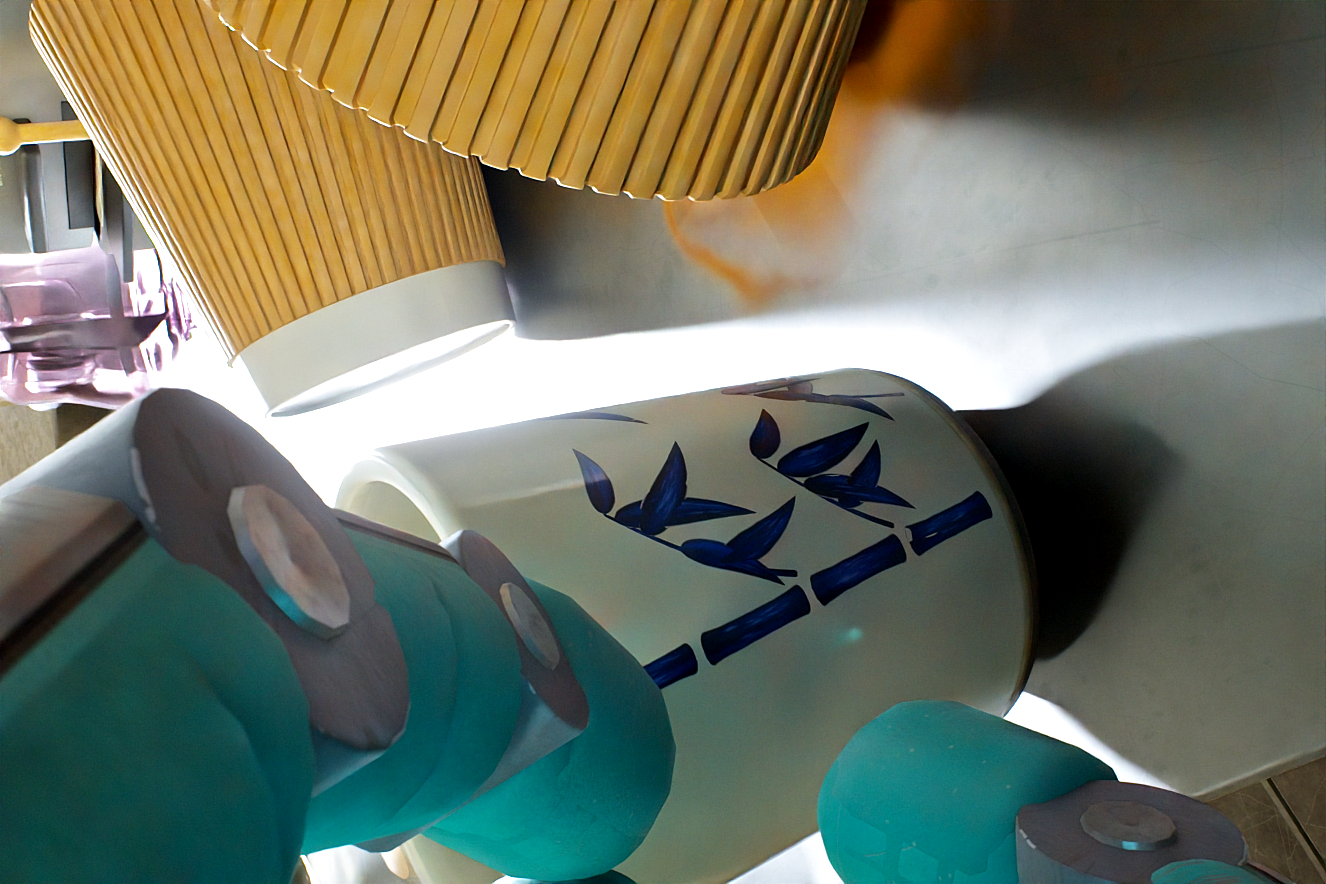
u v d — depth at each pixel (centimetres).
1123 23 15.8
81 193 48.9
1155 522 17.1
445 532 13.9
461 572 7.5
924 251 19.7
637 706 9.2
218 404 5.2
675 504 15.0
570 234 29.9
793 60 15.9
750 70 15.3
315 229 28.0
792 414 17.2
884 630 15.8
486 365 36.1
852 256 21.3
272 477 5.3
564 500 14.6
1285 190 14.5
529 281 32.4
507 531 13.9
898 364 20.9
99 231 52.8
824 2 15.6
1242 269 15.2
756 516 15.4
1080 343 17.5
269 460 5.4
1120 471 17.4
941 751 10.0
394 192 28.7
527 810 8.3
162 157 28.1
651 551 14.5
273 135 27.5
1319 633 15.3
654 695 9.8
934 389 20.2
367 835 6.4
